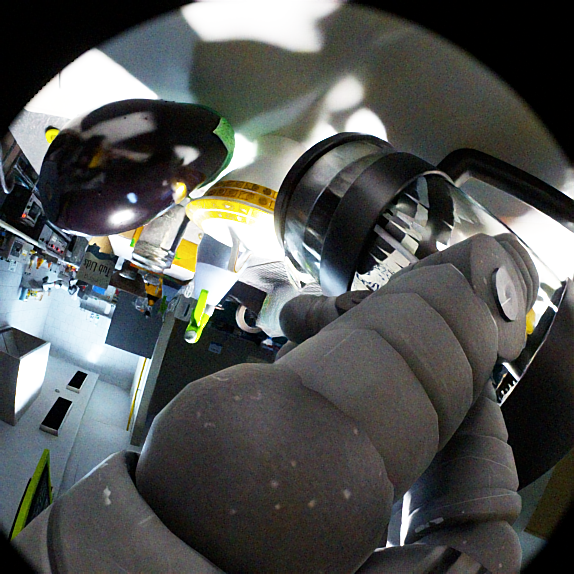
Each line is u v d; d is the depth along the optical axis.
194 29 0.099
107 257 1.028
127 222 0.144
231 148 0.189
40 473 1.002
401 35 0.077
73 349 6.015
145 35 0.100
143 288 1.715
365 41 0.090
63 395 4.200
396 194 0.111
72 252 4.149
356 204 0.120
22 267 3.336
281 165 0.201
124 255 0.881
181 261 0.657
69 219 0.118
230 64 0.131
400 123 0.144
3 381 2.398
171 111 0.128
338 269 0.132
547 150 0.091
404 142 0.161
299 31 0.094
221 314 5.671
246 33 0.102
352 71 0.116
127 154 0.113
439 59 0.081
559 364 0.063
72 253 4.134
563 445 0.057
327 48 0.103
